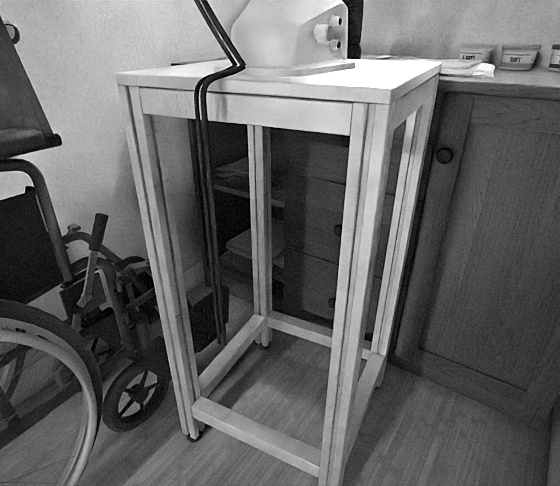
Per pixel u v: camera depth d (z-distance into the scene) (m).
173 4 1.112
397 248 0.871
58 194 0.997
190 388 0.864
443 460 0.910
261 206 0.984
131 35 1.036
